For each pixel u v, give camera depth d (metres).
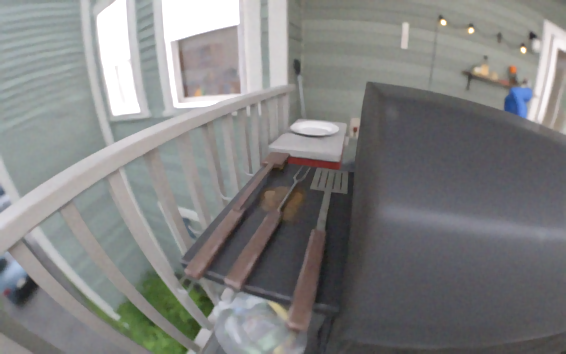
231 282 0.247
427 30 1.302
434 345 0.153
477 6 0.987
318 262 0.278
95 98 2.051
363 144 0.298
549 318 0.091
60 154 1.702
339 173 0.532
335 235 0.344
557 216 0.097
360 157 0.334
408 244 0.134
